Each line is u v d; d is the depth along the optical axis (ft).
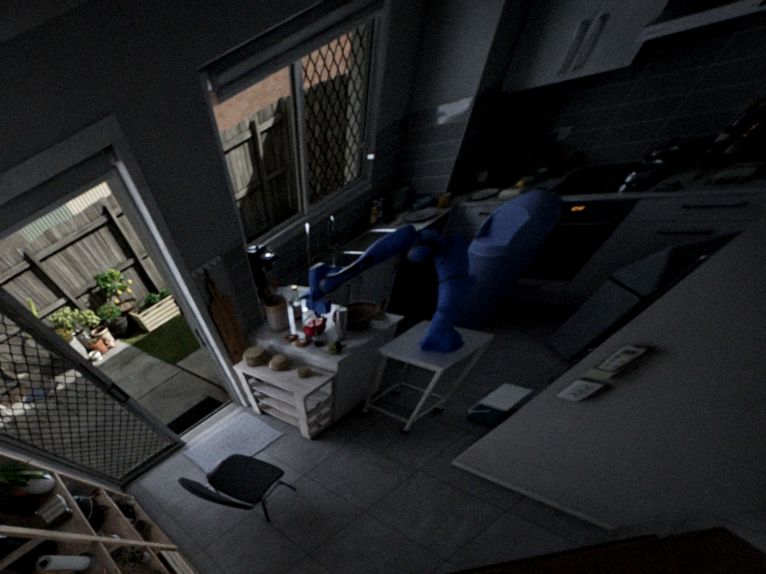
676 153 5.651
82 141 3.385
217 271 5.531
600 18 4.890
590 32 5.069
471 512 5.863
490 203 7.083
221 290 5.876
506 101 6.442
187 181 4.252
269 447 8.327
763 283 2.075
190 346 12.870
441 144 6.773
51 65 2.927
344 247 8.042
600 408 3.498
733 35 4.768
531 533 5.375
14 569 4.455
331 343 5.555
